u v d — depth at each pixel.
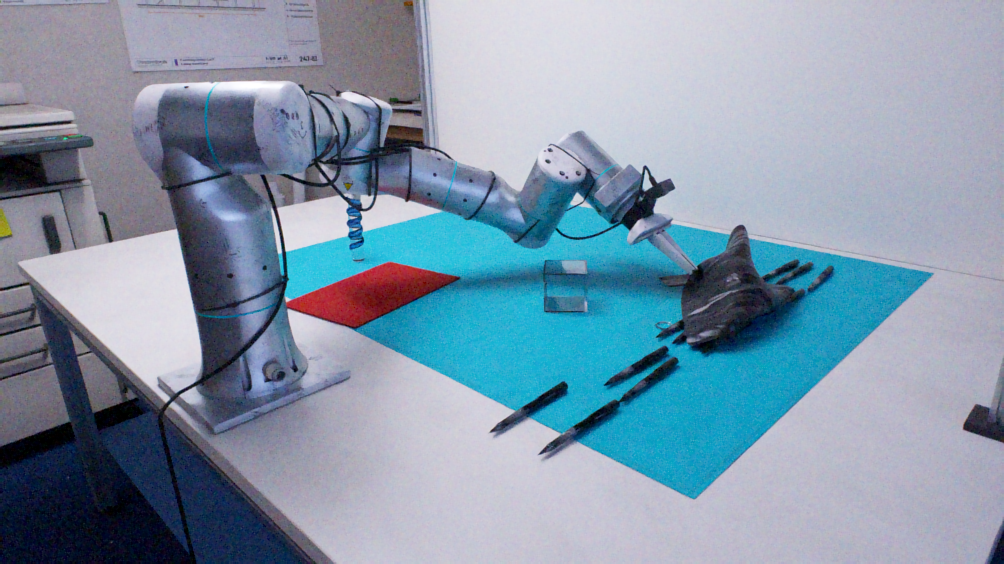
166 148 0.834
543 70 1.975
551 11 1.898
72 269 1.545
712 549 0.654
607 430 0.852
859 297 1.243
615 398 0.926
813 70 1.446
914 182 1.366
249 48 2.915
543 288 1.336
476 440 0.842
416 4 2.241
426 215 1.915
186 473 1.625
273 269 0.936
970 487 0.731
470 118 2.255
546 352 1.066
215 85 0.843
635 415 0.884
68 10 2.431
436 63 2.303
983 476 0.748
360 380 1.000
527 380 0.982
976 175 1.289
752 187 1.613
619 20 1.750
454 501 0.733
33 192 1.948
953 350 1.035
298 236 1.751
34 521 1.832
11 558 1.703
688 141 1.701
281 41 3.011
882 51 1.345
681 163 1.732
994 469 0.759
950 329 1.105
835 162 1.464
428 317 1.215
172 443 1.749
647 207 1.270
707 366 1.006
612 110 1.840
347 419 0.898
